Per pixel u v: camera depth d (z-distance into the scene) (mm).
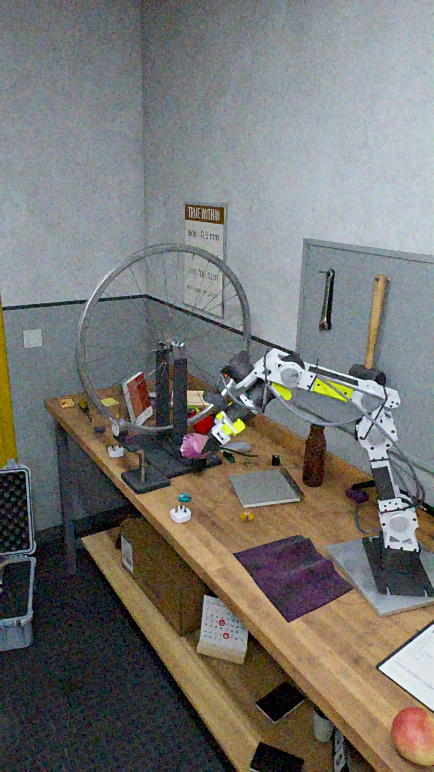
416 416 1531
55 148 2427
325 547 1473
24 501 2627
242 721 1787
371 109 1513
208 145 2183
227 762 1867
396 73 1430
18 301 2532
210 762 1866
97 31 2381
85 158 2507
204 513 1633
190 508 1656
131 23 2444
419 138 1405
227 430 1267
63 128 2421
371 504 1701
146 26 2431
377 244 1569
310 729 1767
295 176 1802
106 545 2628
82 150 2490
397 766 934
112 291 2760
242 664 1998
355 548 1467
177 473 1826
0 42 2205
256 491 1723
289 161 1814
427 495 1563
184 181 2374
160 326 2781
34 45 2271
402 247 1500
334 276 1705
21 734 1943
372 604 1280
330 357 1777
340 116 1607
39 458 2811
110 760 1864
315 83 1666
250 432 2170
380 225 1550
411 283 1475
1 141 2308
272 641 1184
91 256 2652
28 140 2361
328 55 1608
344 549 1462
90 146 2503
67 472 2535
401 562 1347
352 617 1254
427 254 1439
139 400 2193
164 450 1958
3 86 2254
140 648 2312
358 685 1084
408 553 1336
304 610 1268
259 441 2096
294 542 1488
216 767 1850
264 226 1974
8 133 2313
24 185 2404
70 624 2427
